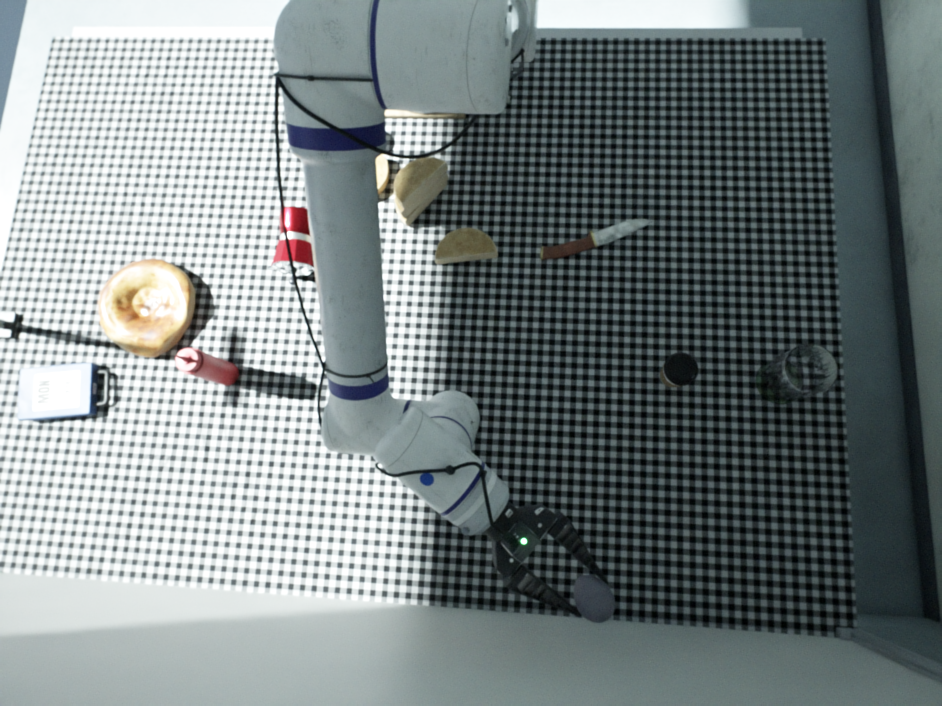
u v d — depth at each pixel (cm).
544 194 141.9
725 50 145.8
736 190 138.8
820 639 117.0
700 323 133.4
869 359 216.9
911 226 212.6
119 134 153.1
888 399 213.8
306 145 78.0
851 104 236.1
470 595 125.8
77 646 84.1
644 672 88.3
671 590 123.3
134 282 140.8
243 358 139.3
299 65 73.2
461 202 143.0
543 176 142.8
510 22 76.0
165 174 150.0
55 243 148.4
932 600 195.4
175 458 135.9
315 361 138.0
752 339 132.0
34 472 137.6
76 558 133.1
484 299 138.0
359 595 127.4
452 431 94.6
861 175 230.3
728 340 132.3
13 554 134.3
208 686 71.9
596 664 90.9
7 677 70.8
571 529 95.7
